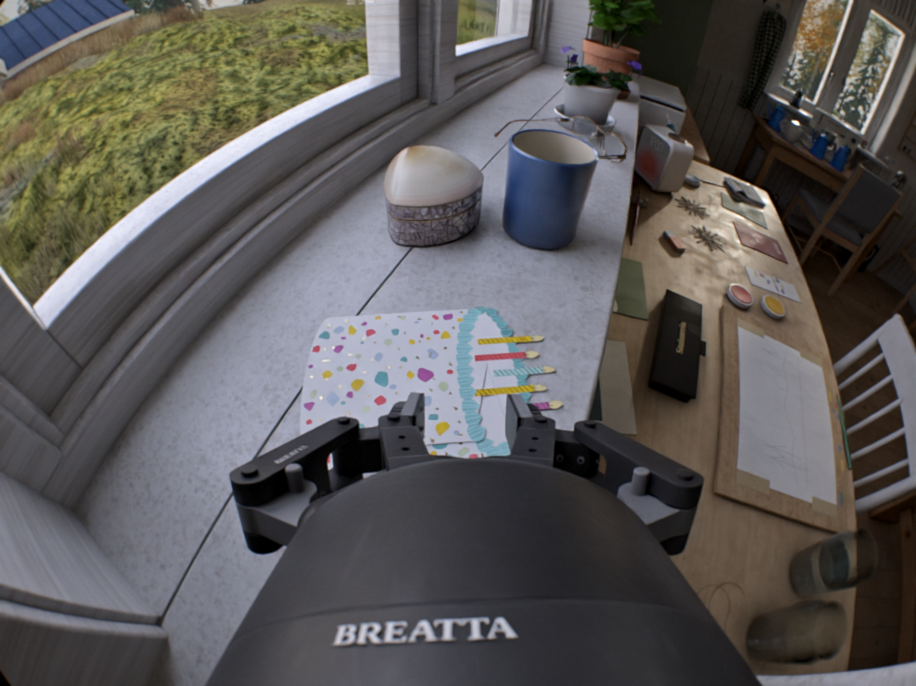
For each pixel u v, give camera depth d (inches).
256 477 3.43
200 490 7.53
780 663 9.65
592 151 12.12
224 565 6.52
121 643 3.68
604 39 26.87
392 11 14.65
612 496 2.14
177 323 9.48
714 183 37.18
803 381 19.59
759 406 18.31
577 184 11.63
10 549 2.50
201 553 6.58
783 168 84.65
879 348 65.21
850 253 85.13
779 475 15.58
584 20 32.39
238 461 8.17
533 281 12.79
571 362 10.78
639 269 25.37
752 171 93.04
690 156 29.77
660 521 3.41
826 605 10.99
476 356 10.65
